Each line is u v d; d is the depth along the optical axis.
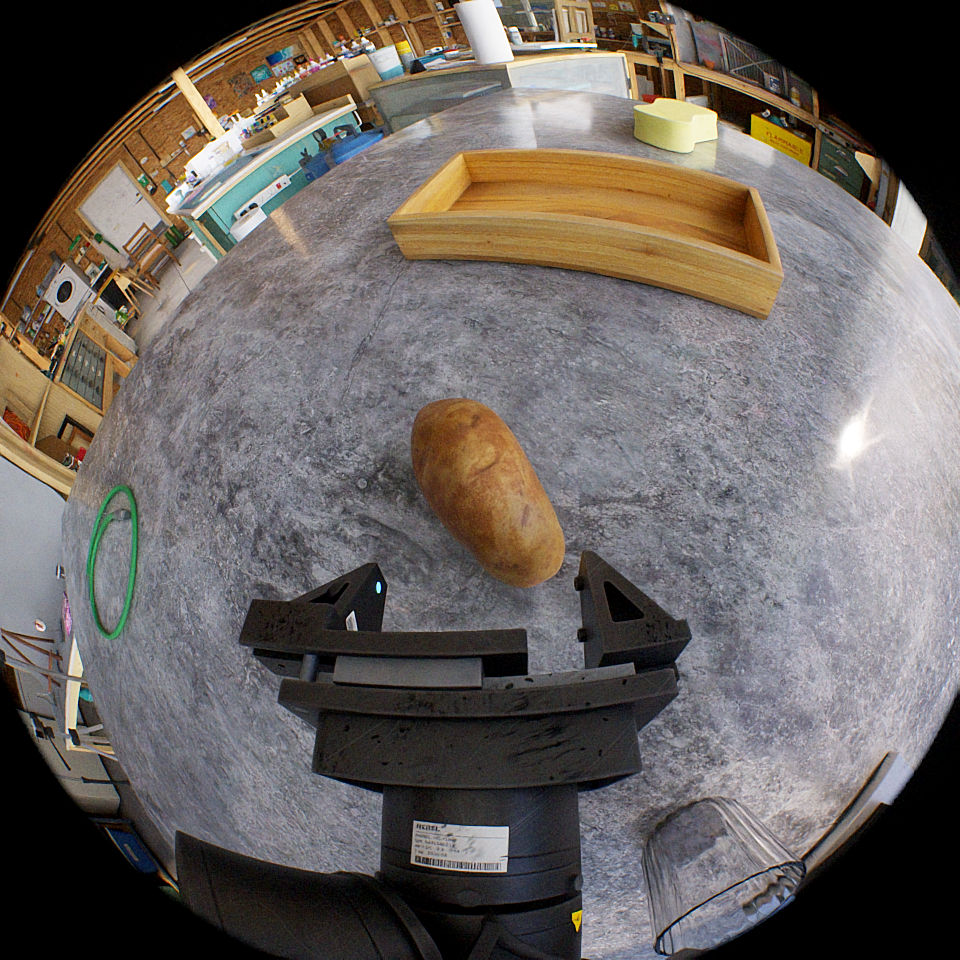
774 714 0.140
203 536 0.266
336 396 0.275
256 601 0.108
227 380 0.326
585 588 0.144
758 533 0.178
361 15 1.535
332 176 0.485
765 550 0.174
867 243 0.217
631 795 0.146
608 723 0.078
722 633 0.166
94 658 0.268
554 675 0.094
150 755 0.207
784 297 0.220
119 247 2.974
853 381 0.184
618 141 0.351
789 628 0.155
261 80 2.432
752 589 0.169
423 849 0.060
